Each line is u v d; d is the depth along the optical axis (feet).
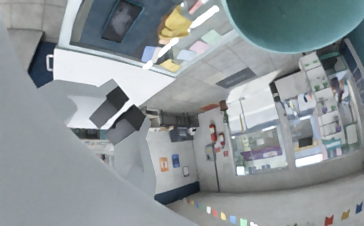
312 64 3.767
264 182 10.704
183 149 15.767
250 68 7.964
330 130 3.214
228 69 7.945
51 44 3.453
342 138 6.219
